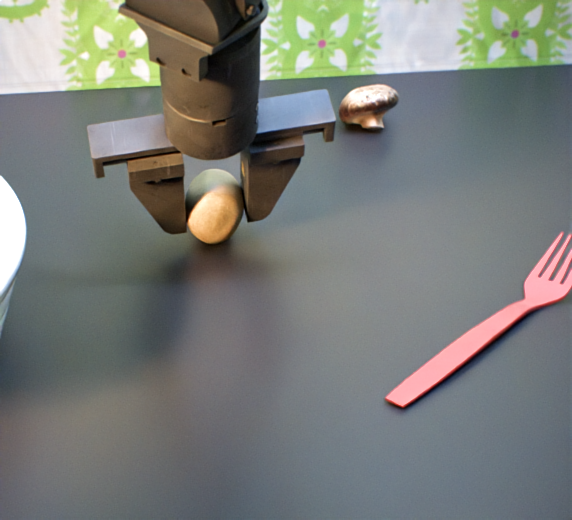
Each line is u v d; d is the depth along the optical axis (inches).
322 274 33.06
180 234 35.32
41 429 26.85
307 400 27.73
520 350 29.52
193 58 27.40
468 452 25.93
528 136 41.70
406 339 30.03
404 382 28.03
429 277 32.85
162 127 31.55
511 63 48.15
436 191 37.78
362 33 46.85
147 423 27.00
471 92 45.64
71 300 31.95
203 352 29.60
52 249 34.56
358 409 27.39
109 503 24.56
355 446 26.17
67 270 33.43
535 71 47.67
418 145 41.10
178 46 27.36
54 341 30.13
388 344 29.83
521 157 40.08
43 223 36.07
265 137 31.70
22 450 26.17
